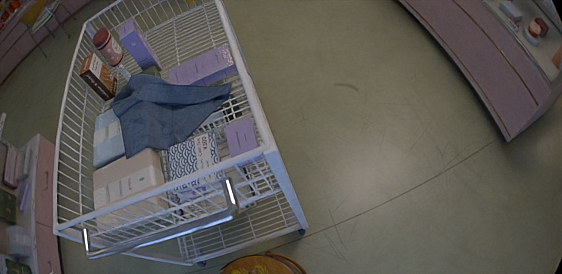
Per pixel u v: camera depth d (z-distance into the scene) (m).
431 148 1.152
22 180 1.177
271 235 0.960
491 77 0.985
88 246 0.410
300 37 1.576
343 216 1.103
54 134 1.667
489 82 1.013
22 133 1.824
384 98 1.307
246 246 1.004
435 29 1.288
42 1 1.800
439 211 1.023
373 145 1.213
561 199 0.828
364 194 1.126
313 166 1.221
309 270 1.029
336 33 1.548
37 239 1.013
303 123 1.322
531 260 0.771
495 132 1.108
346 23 1.576
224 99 0.695
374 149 1.204
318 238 1.081
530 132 1.051
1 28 2.000
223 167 0.408
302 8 1.699
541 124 1.047
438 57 1.364
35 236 1.009
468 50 1.085
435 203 1.043
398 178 1.126
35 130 1.770
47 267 0.994
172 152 0.623
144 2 2.186
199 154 0.605
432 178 1.093
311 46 1.530
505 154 1.047
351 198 1.129
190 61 0.735
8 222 1.001
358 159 1.198
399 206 1.073
